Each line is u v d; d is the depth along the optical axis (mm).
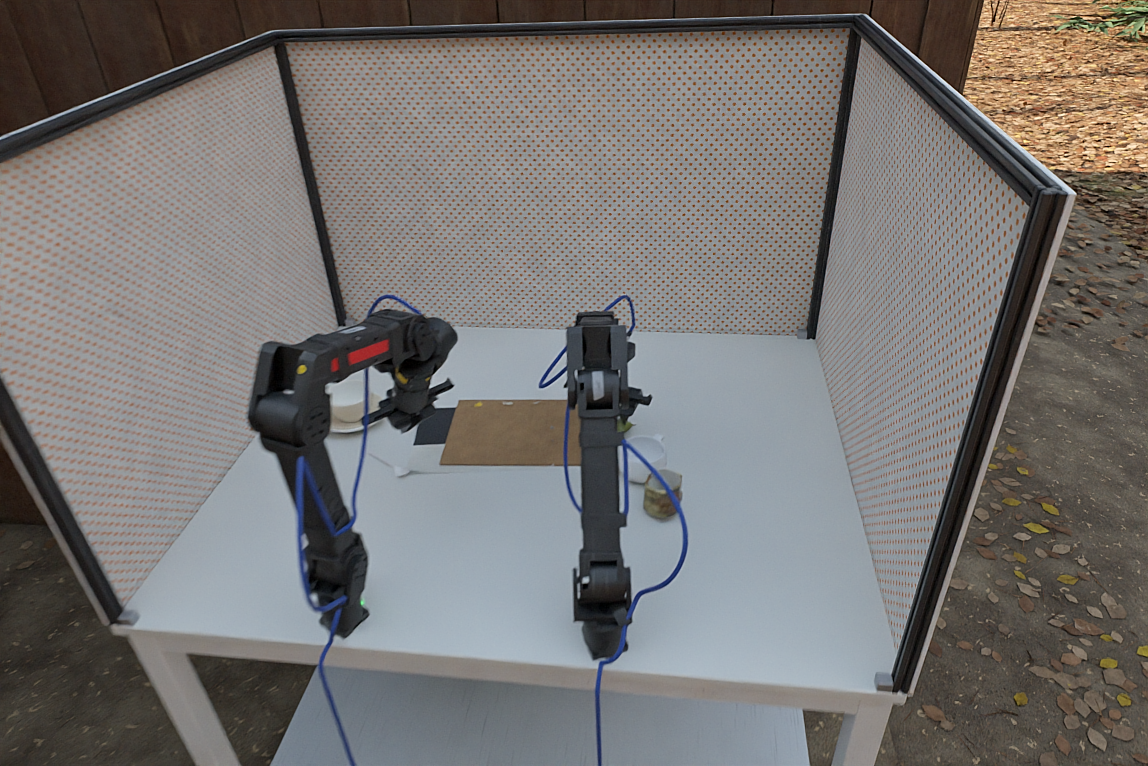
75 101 1839
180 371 1335
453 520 1346
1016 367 745
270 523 1361
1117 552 2402
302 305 1763
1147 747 1861
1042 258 684
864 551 1242
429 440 1540
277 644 1155
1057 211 661
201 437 1402
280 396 966
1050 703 1968
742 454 1460
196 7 1689
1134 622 2164
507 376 1725
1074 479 2691
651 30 1481
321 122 1689
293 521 1362
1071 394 3187
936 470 948
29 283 1016
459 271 1844
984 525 2496
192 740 1362
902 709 1972
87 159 1108
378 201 1773
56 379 1067
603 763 1644
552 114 1612
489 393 1671
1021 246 694
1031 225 674
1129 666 2045
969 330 859
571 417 1578
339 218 1810
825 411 1561
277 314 1653
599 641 1077
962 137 848
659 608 1165
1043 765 1834
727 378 1677
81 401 1114
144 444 1250
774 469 1420
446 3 1625
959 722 1936
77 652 2241
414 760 1669
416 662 1149
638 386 1667
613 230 1735
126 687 2134
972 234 861
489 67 1578
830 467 1417
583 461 1072
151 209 1246
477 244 1799
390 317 1132
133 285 1211
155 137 1249
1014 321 725
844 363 1480
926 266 1016
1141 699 1965
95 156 1122
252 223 1543
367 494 1413
